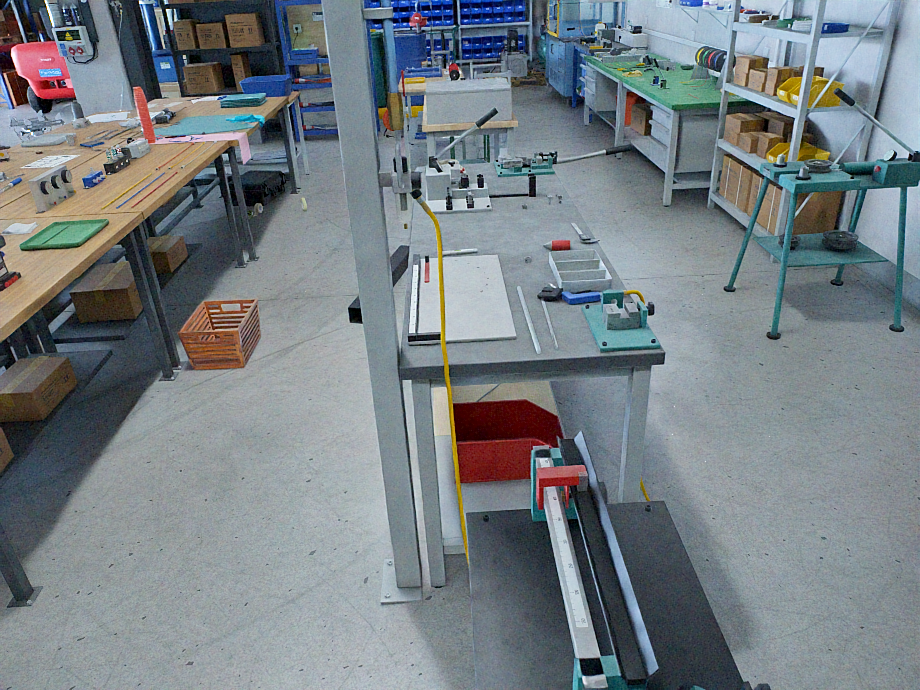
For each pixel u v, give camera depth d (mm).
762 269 4342
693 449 2780
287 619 2133
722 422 2932
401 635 2062
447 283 2226
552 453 1274
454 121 4881
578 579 1010
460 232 2685
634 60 7470
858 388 3112
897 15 3741
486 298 2110
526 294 2146
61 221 2983
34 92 11006
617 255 4663
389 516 2062
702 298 4012
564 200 2989
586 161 6929
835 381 3172
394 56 1485
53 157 4250
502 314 2007
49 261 2609
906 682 1856
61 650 2071
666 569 1215
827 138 4541
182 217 5305
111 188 3525
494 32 14548
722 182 5245
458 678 1928
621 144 6864
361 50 1445
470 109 4846
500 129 4905
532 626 1123
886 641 1969
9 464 2588
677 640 1087
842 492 2519
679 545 1264
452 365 1786
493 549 1276
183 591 2251
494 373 1802
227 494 2668
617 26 9044
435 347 1870
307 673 1964
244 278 4607
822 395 3077
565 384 3256
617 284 2182
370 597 2193
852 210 4309
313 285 4448
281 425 3065
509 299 2120
